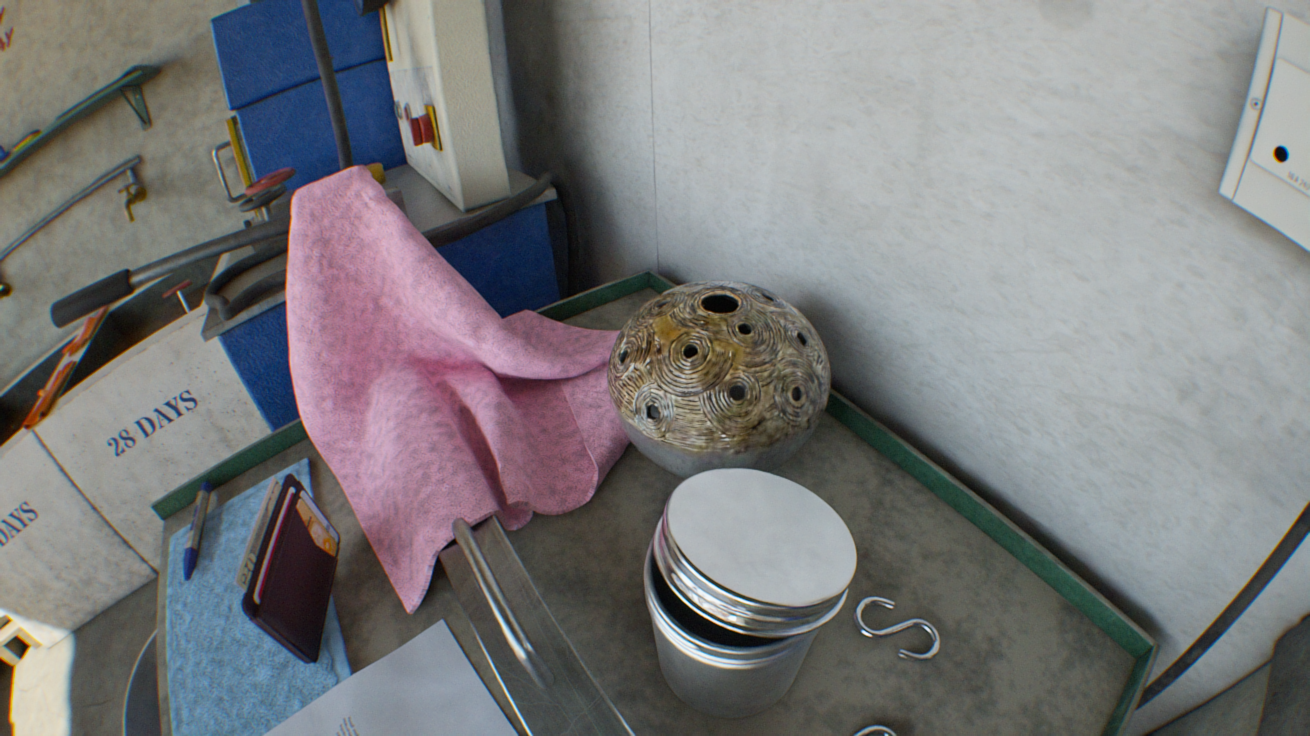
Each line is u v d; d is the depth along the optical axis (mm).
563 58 562
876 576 318
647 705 259
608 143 572
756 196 424
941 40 232
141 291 1022
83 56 504
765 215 427
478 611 261
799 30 303
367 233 356
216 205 1146
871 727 242
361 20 537
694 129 444
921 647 280
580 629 291
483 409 381
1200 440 205
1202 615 226
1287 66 77
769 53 334
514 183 563
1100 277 227
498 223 525
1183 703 247
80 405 647
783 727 250
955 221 289
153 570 952
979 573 315
